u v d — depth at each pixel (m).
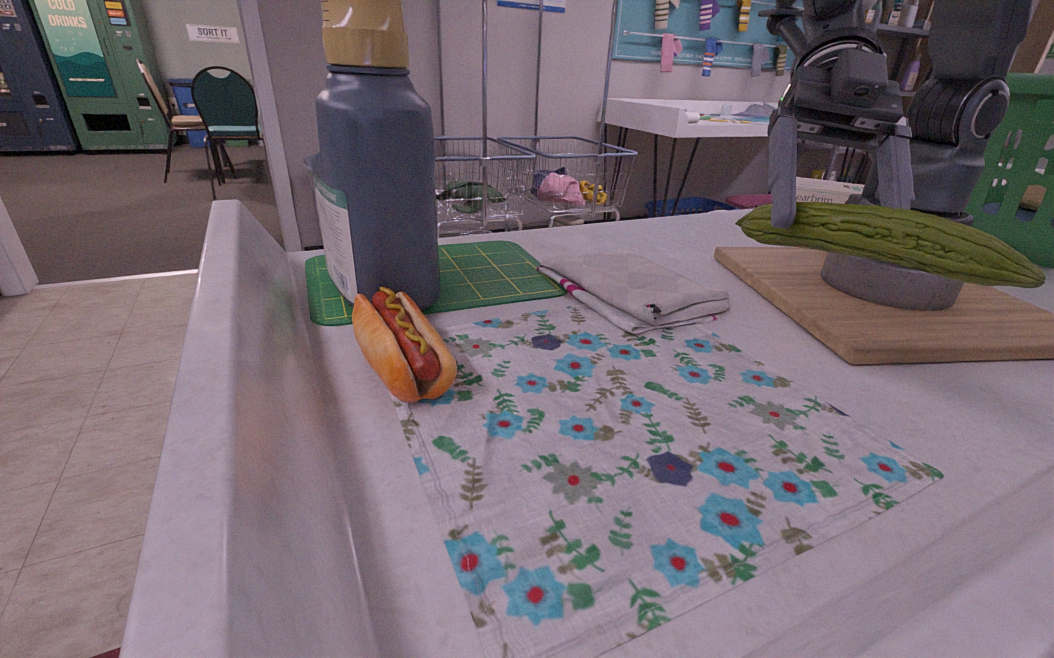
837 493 0.343
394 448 0.361
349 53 0.426
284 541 0.229
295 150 2.607
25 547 1.199
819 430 0.403
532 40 2.891
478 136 2.997
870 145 0.418
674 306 0.554
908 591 0.221
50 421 1.595
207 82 3.675
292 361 0.409
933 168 0.543
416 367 0.382
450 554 0.285
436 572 0.275
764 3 3.390
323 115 0.442
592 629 0.251
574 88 3.131
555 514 0.314
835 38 0.410
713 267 0.733
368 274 0.495
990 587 0.192
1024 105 0.771
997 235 0.857
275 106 2.473
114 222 3.363
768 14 0.827
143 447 1.514
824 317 0.552
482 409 0.405
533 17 2.838
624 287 0.591
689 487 0.340
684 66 3.409
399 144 0.451
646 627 0.253
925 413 0.433
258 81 2.398
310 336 0.496
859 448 0.386
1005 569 0.200
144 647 0.158
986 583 0.194
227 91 3.755
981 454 0.388
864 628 0.197
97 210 3.579
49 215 3.424
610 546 0.295
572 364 0.473
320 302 0.558
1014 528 0.245
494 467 0.348
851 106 0.392
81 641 1.018
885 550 0.304
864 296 0.600
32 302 2.298
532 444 0.371
